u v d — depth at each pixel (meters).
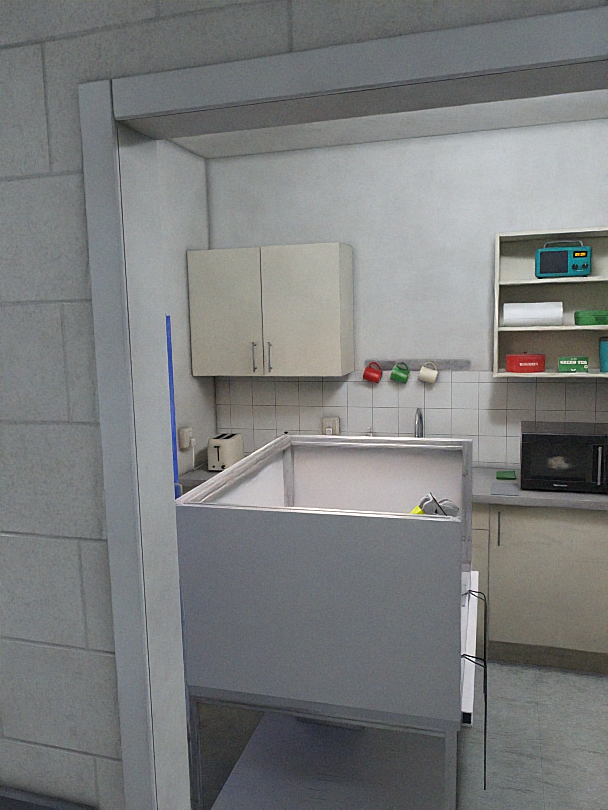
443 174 3.667
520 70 0.854
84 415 1.118
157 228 1.149
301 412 4.088
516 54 0.842
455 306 3.742
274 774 2.308
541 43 0.832
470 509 2.805
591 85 0.916
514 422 3.725
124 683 1.153
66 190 1.070
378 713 1.851
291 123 1.062
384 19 0.894
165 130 1.083
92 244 1.056
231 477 2.295
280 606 1.881
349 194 3.832
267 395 4.138
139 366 1.101
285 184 3.934
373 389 3.936
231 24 0.956
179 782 1.261
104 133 1.024
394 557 1.772
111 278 1.054
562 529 3.191
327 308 3.631
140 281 1.099
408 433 3.910
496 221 3.619
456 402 3.804
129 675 1.147
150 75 0.989
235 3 0.950
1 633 1.235
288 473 3.012
